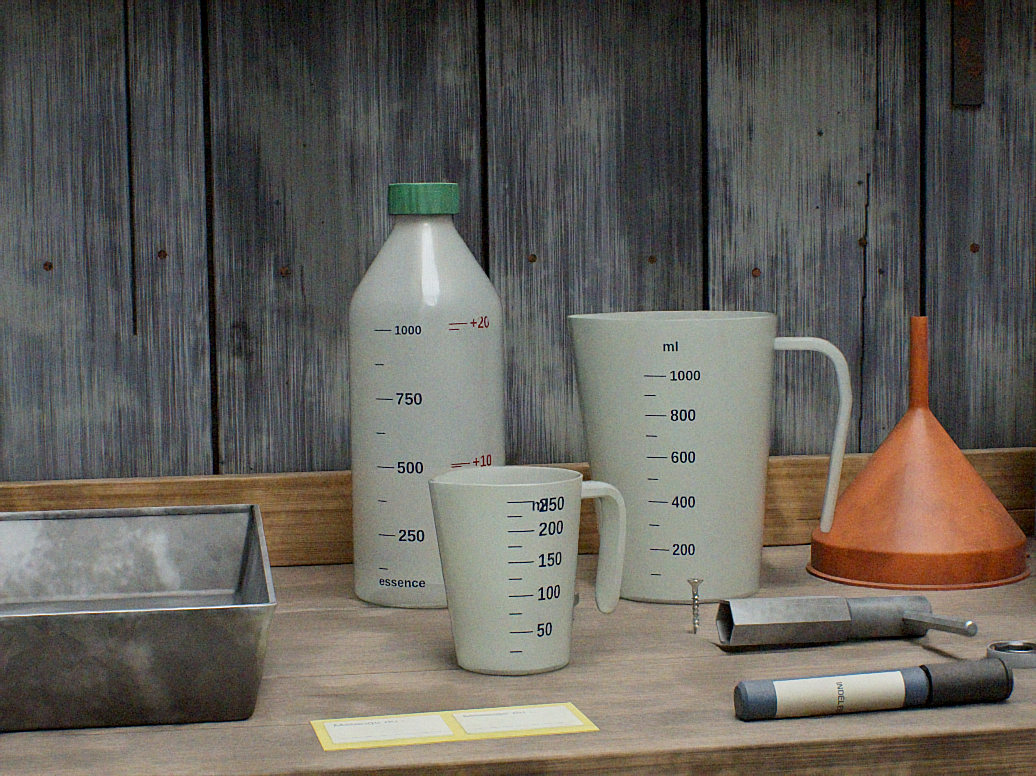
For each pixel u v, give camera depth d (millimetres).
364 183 1260
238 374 1257
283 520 1245
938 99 1320
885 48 1310
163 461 1252
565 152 1278
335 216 1259
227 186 1246
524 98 1271
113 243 1235
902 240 1323
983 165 1329
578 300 1288
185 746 813
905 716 846
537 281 1282
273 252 1254
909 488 1162
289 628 1054
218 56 1238
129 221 1236
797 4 1297
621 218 1288
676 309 1299
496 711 862
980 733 826
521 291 1281
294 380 1263
